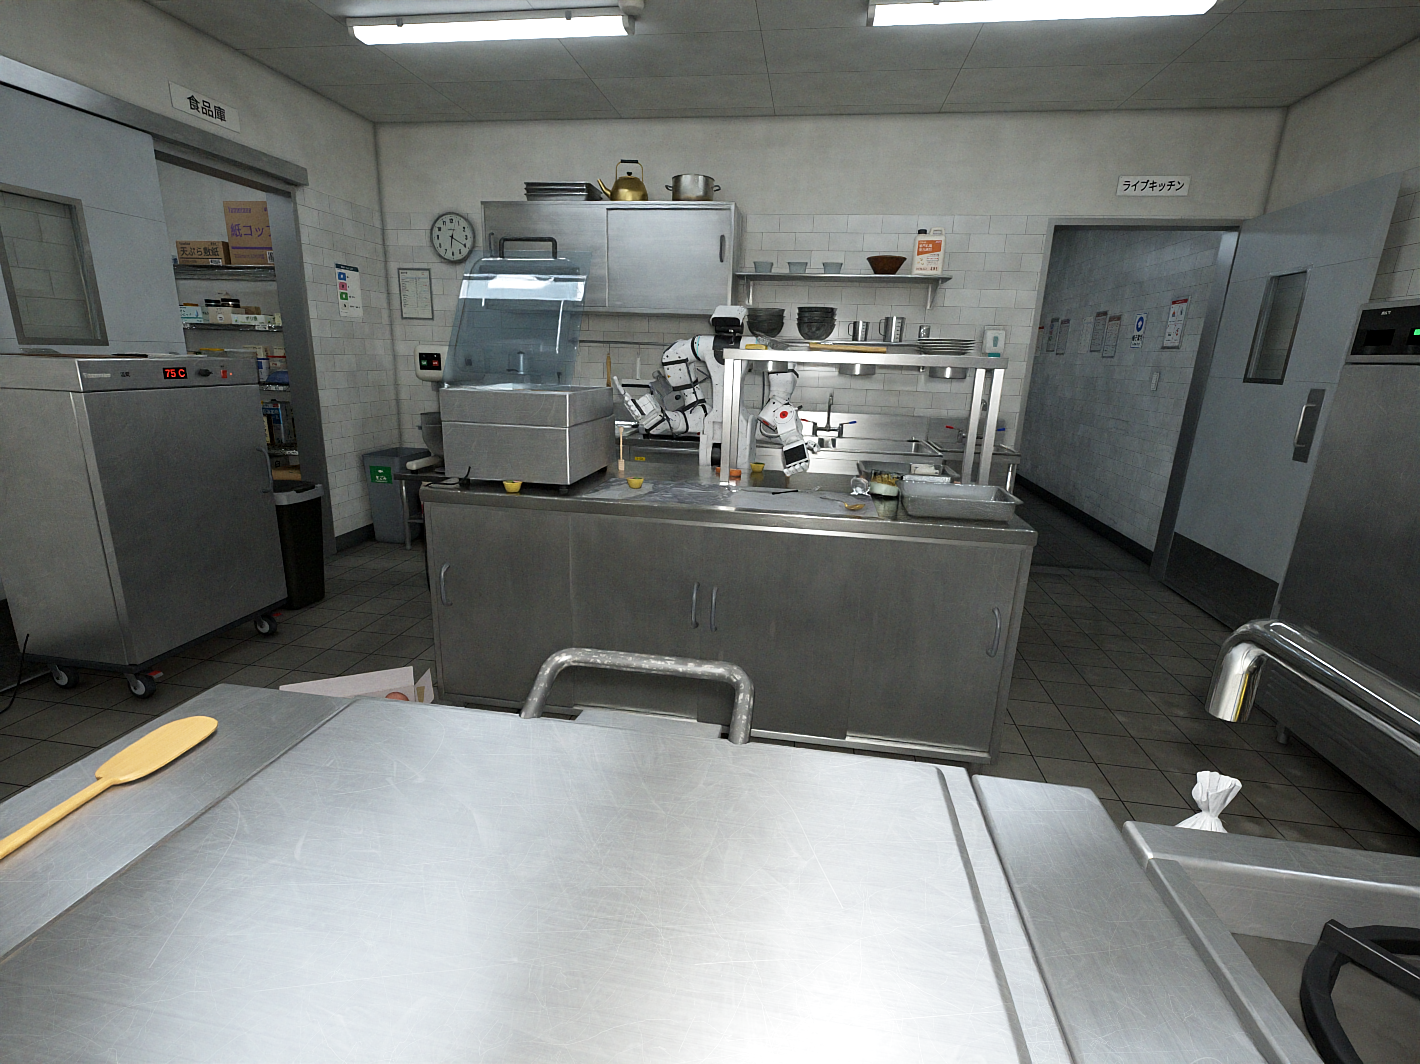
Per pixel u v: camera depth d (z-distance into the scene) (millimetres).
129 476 2242
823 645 1987
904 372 4089
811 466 3704
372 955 451
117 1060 380
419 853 542
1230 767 2234
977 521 1877
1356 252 2786
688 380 2785
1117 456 5082
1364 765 1940
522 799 612
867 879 532
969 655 1945
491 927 476
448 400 2065
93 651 2336
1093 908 562
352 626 3099
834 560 1916
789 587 1959
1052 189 3723
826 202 3922
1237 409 3500
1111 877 597
